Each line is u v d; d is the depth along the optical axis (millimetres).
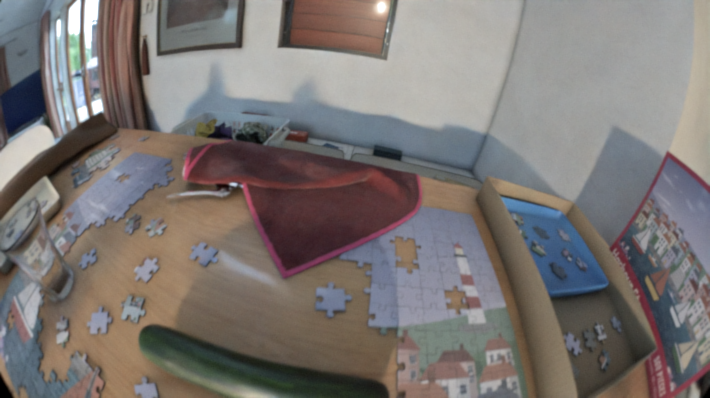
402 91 1117
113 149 319
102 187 226
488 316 192
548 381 109
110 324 100
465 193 395
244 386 94
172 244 200
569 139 542
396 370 147
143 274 156
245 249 223
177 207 246
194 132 848
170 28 926
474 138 1201
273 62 1087
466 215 335
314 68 1095
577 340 148
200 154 290
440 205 350
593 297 201
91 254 138
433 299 208
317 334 166
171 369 88
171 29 931
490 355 156
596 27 335
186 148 371
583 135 476
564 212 367
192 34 966
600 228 378
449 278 232
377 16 979
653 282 131
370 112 1201
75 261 119
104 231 172
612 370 95
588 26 369
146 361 95
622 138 317
